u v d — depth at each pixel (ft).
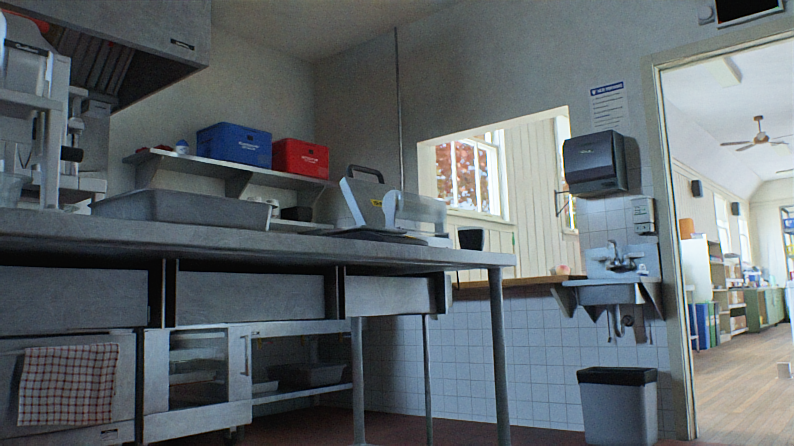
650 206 10.835
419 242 5.570
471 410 13.050
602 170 10.941
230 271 5.849
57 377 8.578
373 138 15.635
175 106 13.789
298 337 15.754
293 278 5.075
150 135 13.221
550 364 12.000
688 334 10.635
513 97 13.101
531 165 20.071
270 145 14.314
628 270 11.065
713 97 29.114
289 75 16.647
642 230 10.764
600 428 10.264
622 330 10.752
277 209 14.797
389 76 15.478
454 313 13.562
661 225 10.831
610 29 11.831
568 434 11.244
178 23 9.863
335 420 13.681
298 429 12.761
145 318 4.034
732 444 9.802
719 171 41.399
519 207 19.052
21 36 3.128
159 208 3.628
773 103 30.276
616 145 11.092
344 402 15.438
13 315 3.417
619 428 10.059
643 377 9.880
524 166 19.669
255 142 13.977
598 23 12.002
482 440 11.071
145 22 9.399
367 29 15.445
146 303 4.053
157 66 11.293
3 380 8.232
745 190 49.034
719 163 40.352
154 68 11.360
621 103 11.545
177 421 10.076
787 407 12.671
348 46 16.407
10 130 3.133
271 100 16.038
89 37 11.253
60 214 3.035
